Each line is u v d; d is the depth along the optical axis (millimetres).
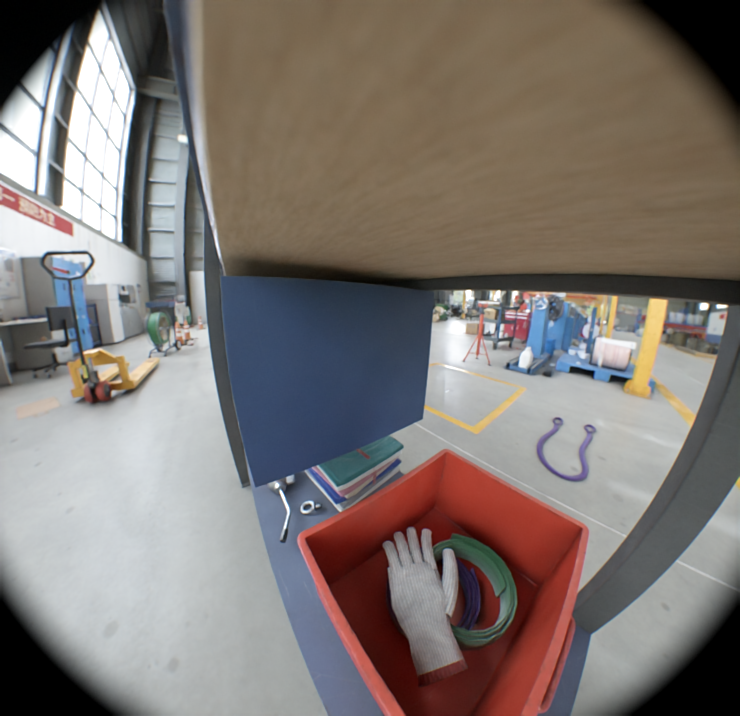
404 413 485
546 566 254
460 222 133
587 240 119
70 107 1755
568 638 122
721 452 100
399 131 57
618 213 75
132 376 1558
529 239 144
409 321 434
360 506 300
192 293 7627
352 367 368
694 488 116
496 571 262
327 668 180
